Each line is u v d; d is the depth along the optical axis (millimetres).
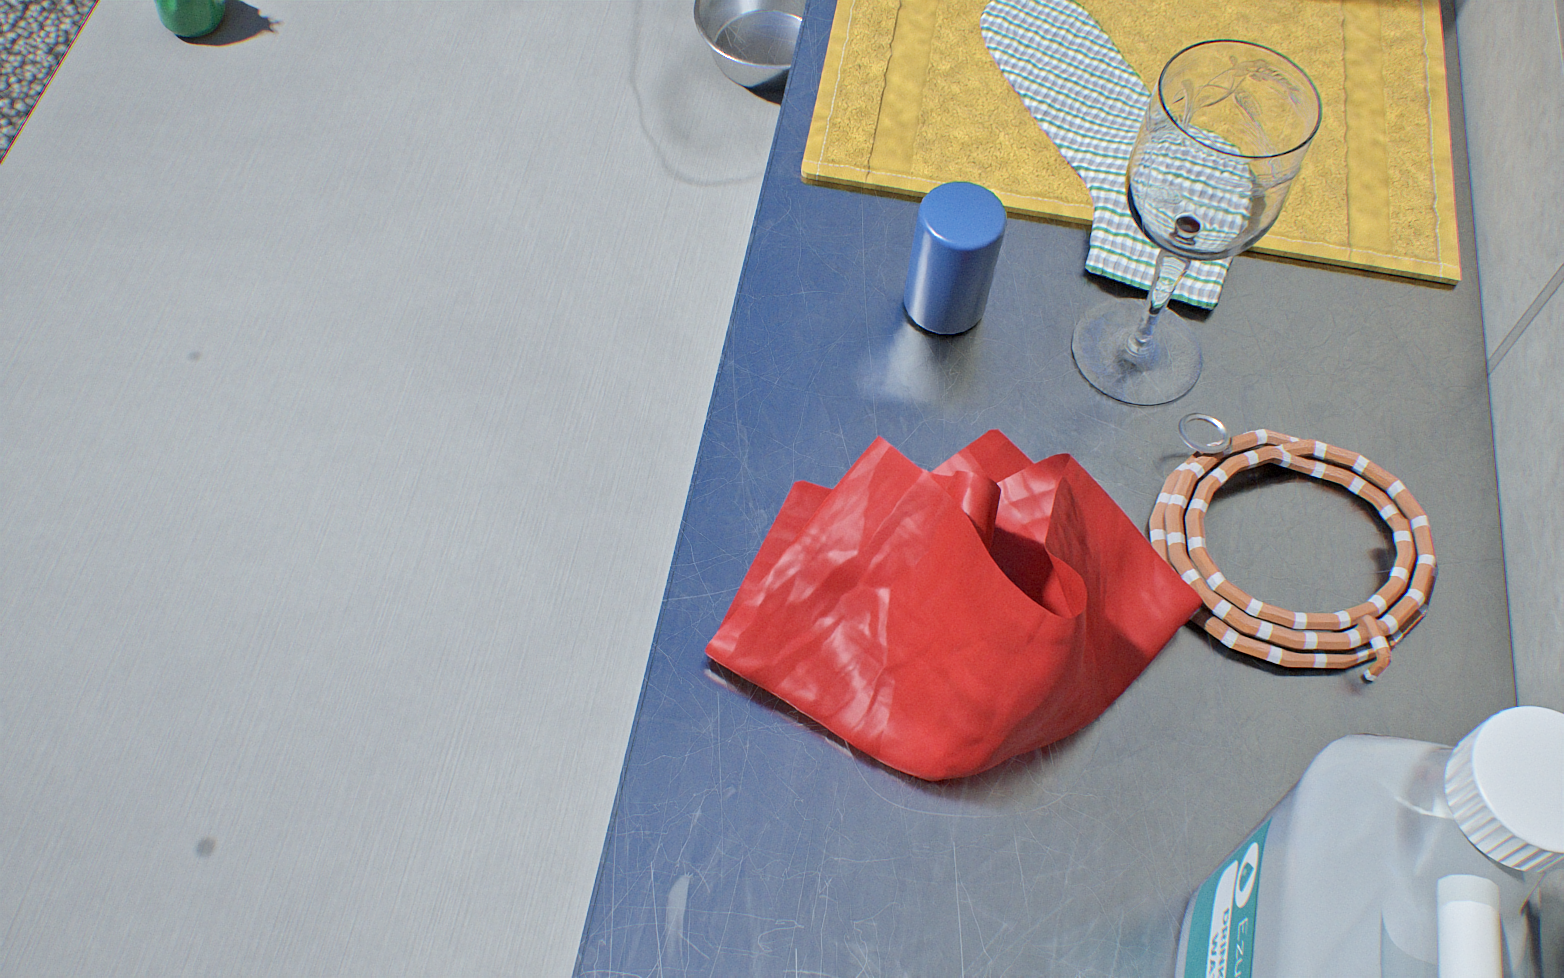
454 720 1560
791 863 591
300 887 1462
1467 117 827
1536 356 688
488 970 1432
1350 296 757
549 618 1626
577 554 1668
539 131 1989
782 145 788
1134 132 788
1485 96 806
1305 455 694
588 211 1923
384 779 1523
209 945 1429
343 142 1959
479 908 1462
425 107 1999
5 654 1568
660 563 1668
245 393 1751
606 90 2035
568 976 1434
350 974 1423
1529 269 712
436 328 1815
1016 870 595
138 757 1519
